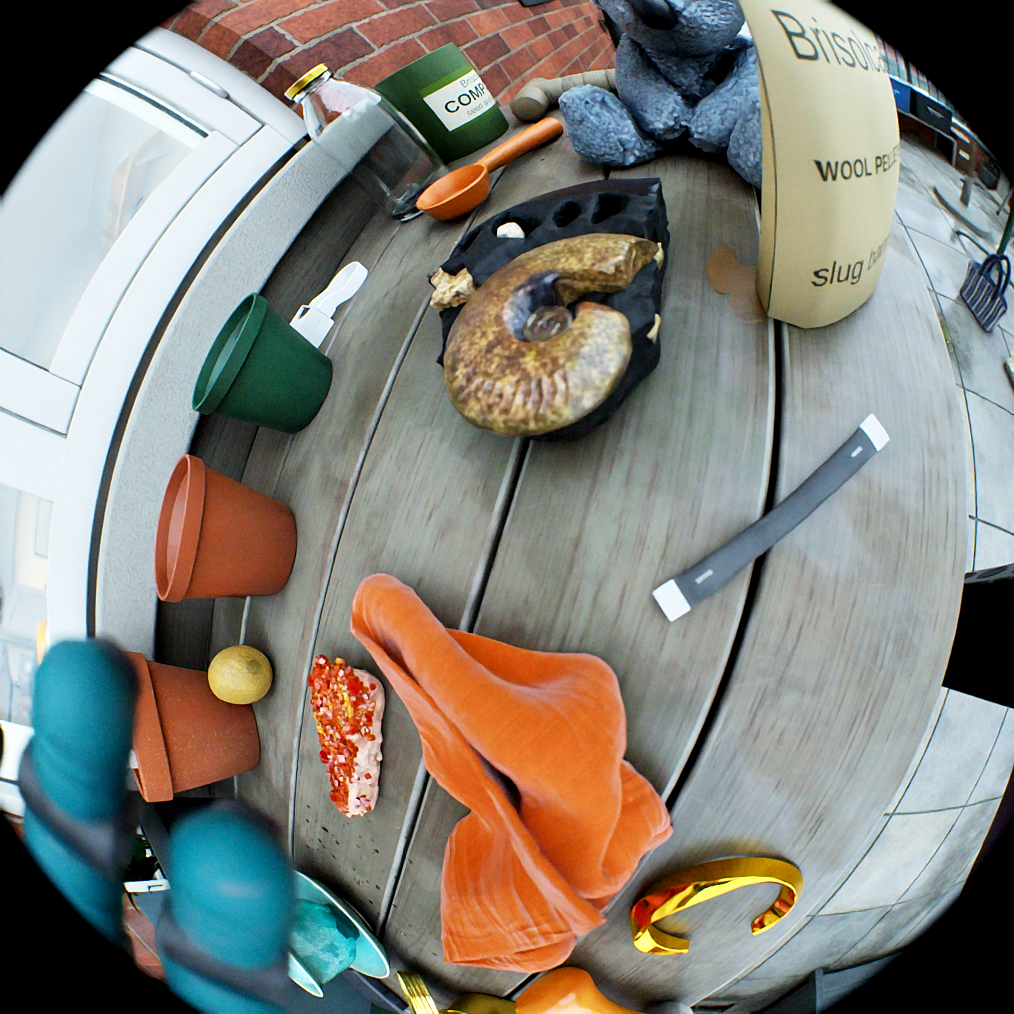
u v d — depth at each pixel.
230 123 0.165
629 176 0.173
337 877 0.148
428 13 0.196
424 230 0.255
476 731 0.093
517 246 0.138
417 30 0.215
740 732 0.095
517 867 0.085
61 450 0.155
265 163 0.236
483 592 0.159
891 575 0.081
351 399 0.228
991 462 0.412
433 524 0.171
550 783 0.081
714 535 0.117
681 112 0.118
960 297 0.455
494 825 0.107
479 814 0.109
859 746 0.070
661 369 0.138
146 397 0.181
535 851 0.065
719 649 0.107
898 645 0.073
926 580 0.071
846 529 0.093
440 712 0.106
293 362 0.210
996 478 0.394
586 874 0.067
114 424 0.207
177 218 0.186
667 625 0.117
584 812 0.077
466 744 0.095
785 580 0.101
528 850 0.066
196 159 0.163
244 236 0.205
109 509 0.167
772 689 0.094
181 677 0.180
